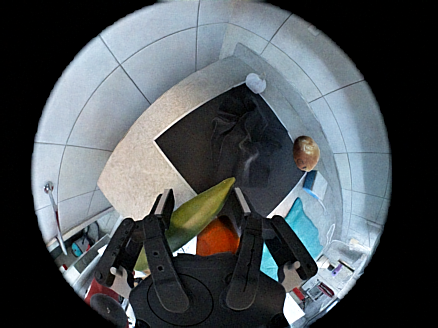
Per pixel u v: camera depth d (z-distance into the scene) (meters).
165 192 0.099
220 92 0.221
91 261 0.426
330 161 0.243
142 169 0.219
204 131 0.226
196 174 0.231
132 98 0.191
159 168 0.224
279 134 0.245
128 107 0.204
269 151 0.233
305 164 0.222
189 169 0.228
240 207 0.087
